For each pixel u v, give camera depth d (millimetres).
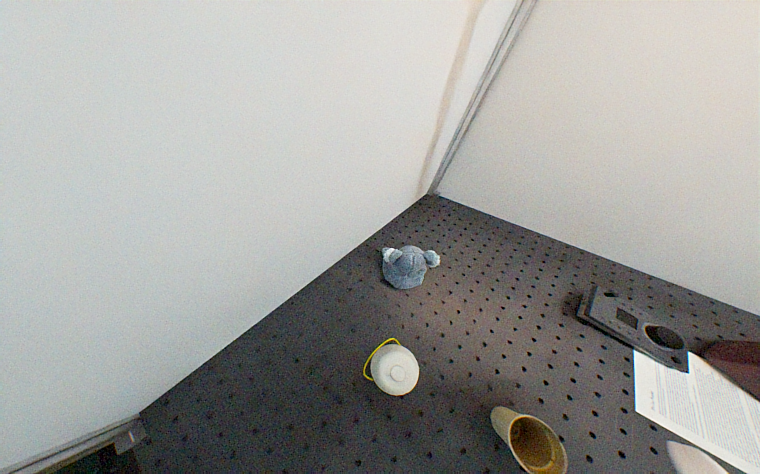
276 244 337
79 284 170
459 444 366
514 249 690
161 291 235
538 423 343
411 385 388
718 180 397
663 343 447
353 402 404
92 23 98
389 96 288
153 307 242
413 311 534
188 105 143
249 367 443
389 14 204
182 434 371
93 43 102
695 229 475
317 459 351
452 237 721
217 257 261
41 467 262
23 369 184
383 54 231
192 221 203
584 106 425
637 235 556
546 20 368
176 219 191
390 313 529
